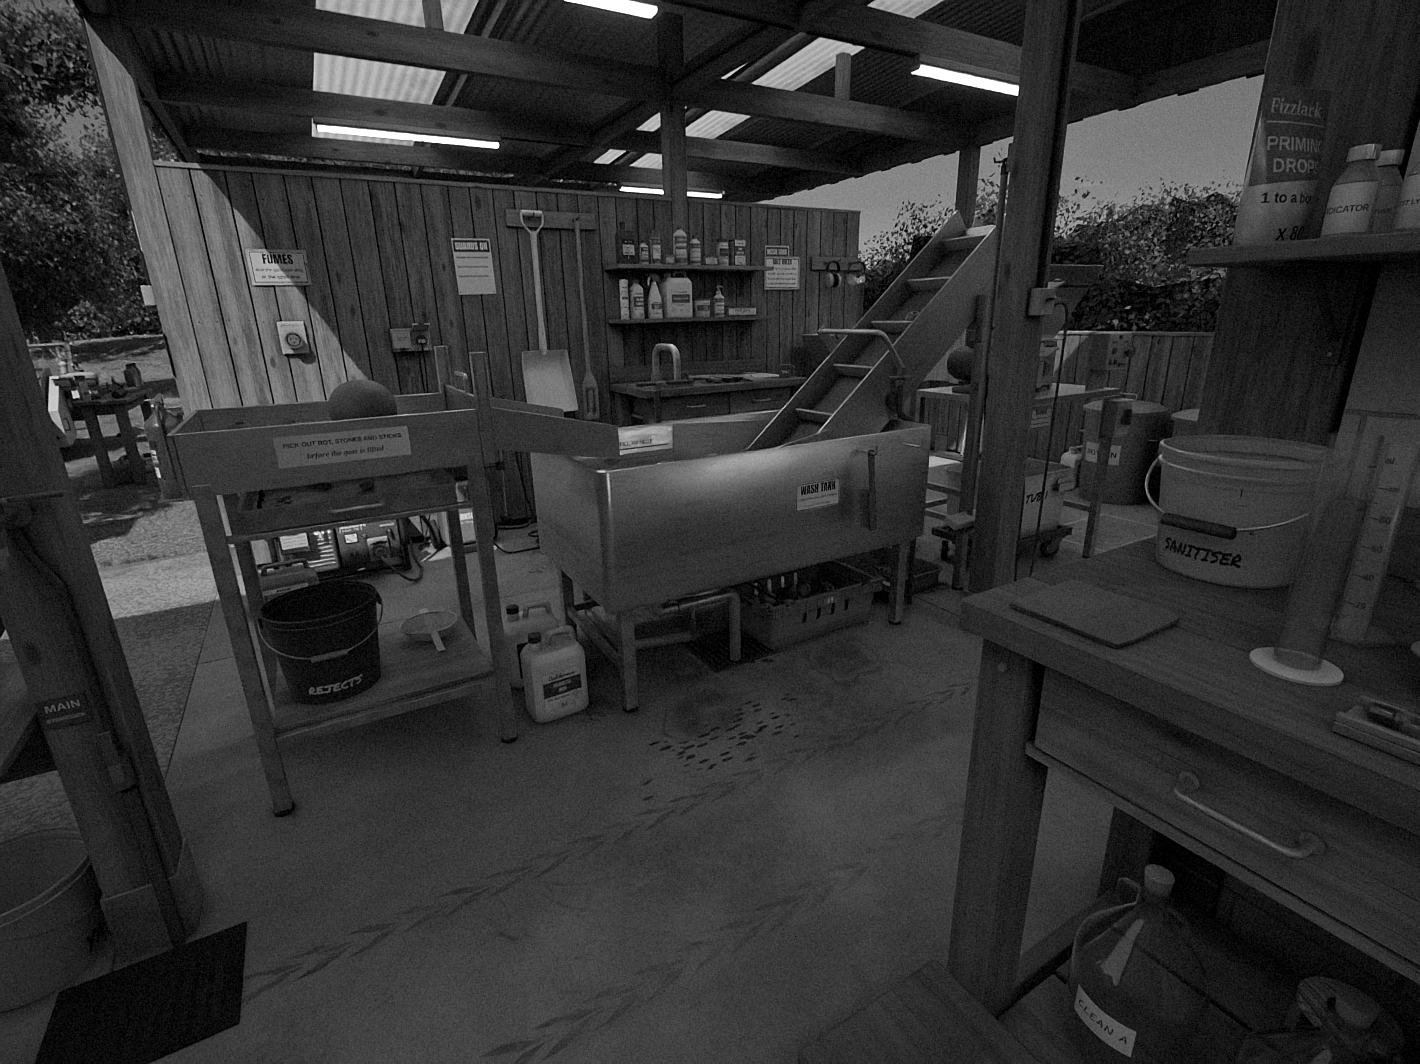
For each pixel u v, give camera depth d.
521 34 4.511
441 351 2.270
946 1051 0.944
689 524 2.177
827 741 2.124
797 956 1.419
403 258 3.679
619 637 2.231
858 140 6.604
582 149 5.489
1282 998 1.128
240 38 3.155
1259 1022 1.091
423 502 1.860
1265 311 1.082
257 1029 1.296
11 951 1.306
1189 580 0.991
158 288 3.197
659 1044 1.254
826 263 5.035
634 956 1.427
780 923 1.496
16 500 1.132
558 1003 1.333
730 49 3.620
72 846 1.502
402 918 1.529
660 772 1.998
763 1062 1.220
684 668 2.580
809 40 4.381
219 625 3.035
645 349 4.523
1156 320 5.357
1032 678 0.912
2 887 1.462
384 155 5.699
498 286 3.958
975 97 5.417
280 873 1.662
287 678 1.922
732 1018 1.297
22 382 1.168
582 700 2.304
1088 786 0.871
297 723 1.848
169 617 3.131
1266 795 0.693
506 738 2.146
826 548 2.510
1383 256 0.839
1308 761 0.626
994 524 2.657
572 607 2.750
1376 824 0.619
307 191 3.394
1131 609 0.884
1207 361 4.345
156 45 4.381
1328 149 0.986
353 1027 1.296
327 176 3.415
